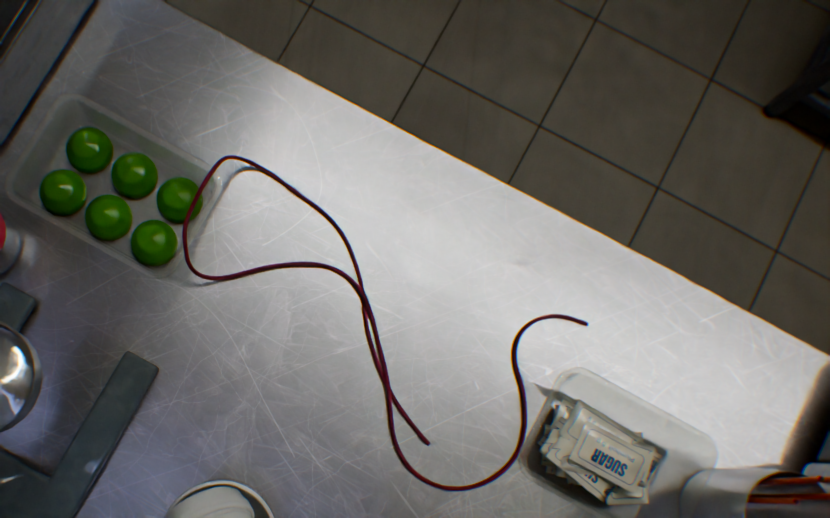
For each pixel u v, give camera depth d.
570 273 0.921
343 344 0.906
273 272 0.917
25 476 0.858
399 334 0.908
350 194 0.933
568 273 0.921
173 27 0.962
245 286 0.915
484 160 1.831
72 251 0.919
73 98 0.947
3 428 0.678
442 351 0.906
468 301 0.915
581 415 0.857
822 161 1.840
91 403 0.892
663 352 0.908
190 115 0.945
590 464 0.842
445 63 1.866
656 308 0.916
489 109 1.850
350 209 0.930
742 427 0.896
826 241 1.811
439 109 1.849
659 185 1.829
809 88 1.698
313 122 0.946
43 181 0.910
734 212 1.819
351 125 0.945
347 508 0.878
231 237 0.923
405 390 0.898
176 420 0.890
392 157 0.940
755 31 1.888
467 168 0.939
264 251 0.921
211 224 0.925
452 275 0.919
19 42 0.854
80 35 0.959
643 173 1.830
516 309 0.914
